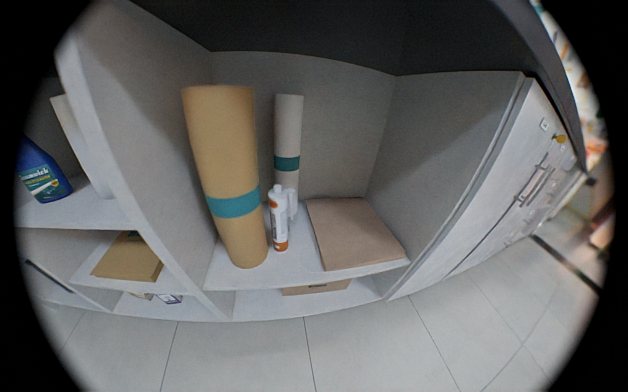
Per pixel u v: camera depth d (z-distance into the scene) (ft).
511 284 2.447
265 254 1.454
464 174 0.997
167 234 0.793
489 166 0.839
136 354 1.158
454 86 0.948
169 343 1.415
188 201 1.063
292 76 1.452
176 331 1.567
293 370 1.483
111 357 0.998
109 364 0.929
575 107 0.545
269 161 1.977
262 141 1.810
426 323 2.002
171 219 0.844
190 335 1.582
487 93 0.721
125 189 0.513
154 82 0.586
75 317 1.113
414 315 2.133
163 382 1.038
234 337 1.708
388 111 1.848
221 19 0.619
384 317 2.130
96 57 0.264
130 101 0.468
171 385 1.044
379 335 1.897
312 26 0.750
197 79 1.018
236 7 0.526
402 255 1.596
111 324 1.297
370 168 2.333
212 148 0.715
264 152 1.895
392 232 1.930
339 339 1.853
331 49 1.127
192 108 0.597
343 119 1.834
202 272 1.181
